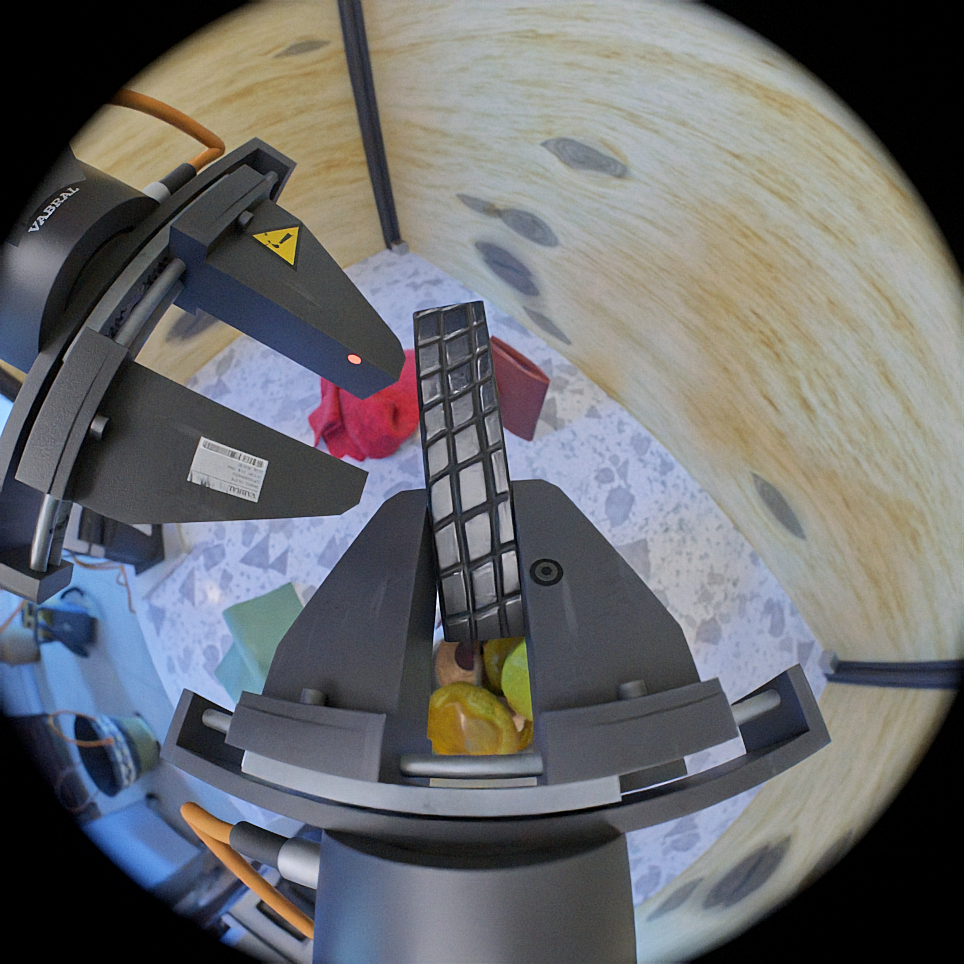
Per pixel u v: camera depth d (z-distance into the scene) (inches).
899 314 3.32
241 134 9.03
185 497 2.14
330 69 8.36
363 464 16.22
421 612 3.13
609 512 15.23
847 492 7.70
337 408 15.24
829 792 4.96
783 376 8.29
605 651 2.24
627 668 2.09
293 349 3.59
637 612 2.47
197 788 26.21
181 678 11.66
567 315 15.98
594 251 11.71
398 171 16.22
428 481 3.88
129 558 12.09
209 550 14.46
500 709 8.08
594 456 16.30
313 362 3.84
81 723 18.57
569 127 7.61
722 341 9.78
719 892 4.54
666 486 15.68
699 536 14.66
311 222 17.40
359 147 14.55
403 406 16.18
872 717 5.86
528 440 16.43
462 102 9.10
